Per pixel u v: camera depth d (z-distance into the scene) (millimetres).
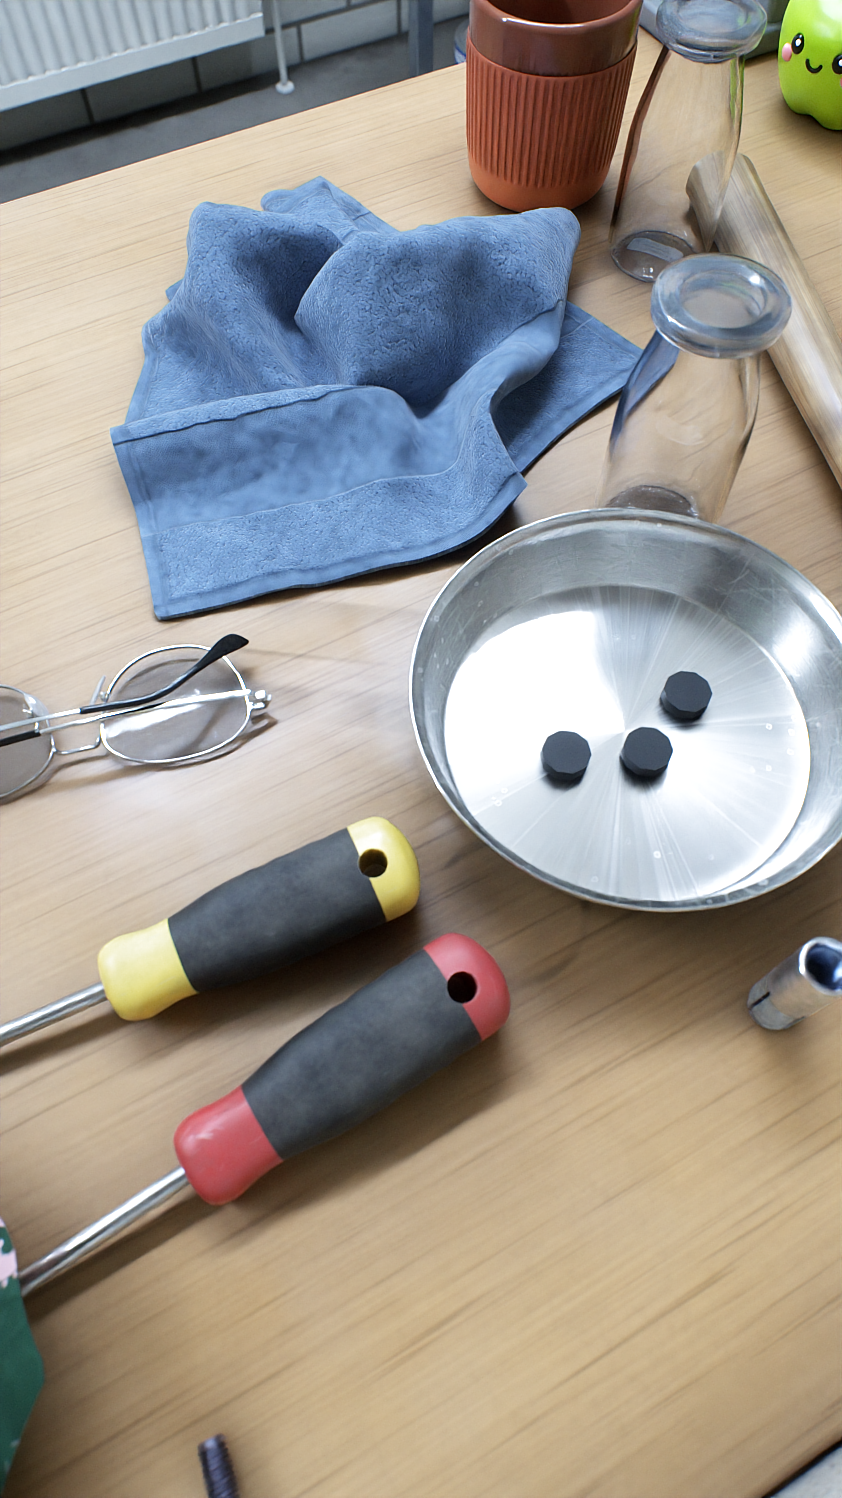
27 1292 255
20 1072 291
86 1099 287
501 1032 296
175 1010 300
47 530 392
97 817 331
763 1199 273
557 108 430
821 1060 291
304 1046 267
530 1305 261
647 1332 258
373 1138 282
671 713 335
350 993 302
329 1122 262
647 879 306
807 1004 263
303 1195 275
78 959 308
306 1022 298
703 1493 242
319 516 390
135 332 448
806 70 493
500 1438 247
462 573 329
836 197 492
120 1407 251
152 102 2077
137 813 332
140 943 286
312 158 512
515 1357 256
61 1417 250
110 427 419
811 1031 295
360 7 2128
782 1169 277
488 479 378
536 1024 297
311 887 287
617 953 307
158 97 2075
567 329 443
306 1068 264
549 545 344
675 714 331
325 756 342
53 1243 269
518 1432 248
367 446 393
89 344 444
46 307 457
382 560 375
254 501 393
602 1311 261
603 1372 254
